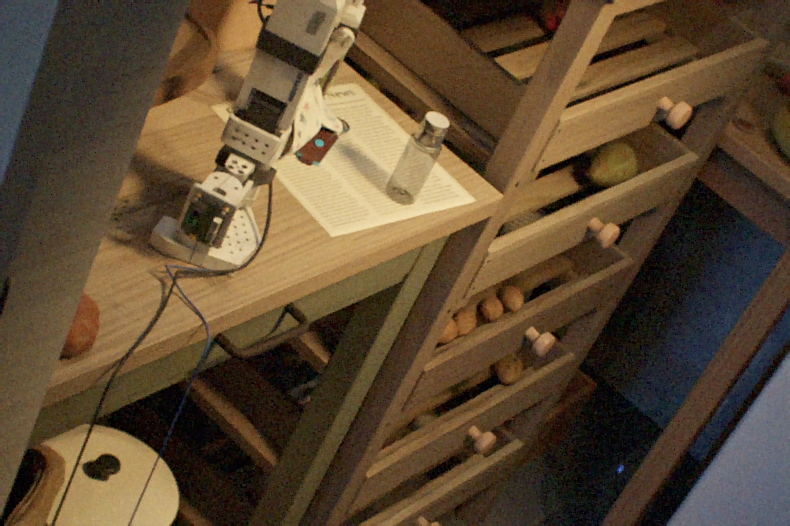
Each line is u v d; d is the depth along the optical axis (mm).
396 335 1942
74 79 1062
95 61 1066
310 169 1713
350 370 1946
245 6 1790
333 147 1759
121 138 1147
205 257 1520
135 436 2390
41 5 907
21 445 1333
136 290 1470
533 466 2897
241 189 1509
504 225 2371
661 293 3036
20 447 1334
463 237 1878
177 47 1647
